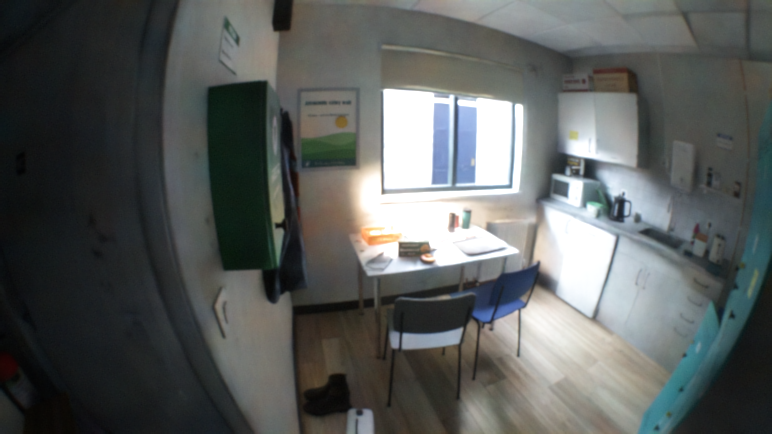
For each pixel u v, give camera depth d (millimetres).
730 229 831
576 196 2423
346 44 1950
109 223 338
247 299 797
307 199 2172
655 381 1027
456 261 1820
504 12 1795
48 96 216
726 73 582
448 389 1572
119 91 246
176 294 348
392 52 2048
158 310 331
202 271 459
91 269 331
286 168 1072
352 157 2187
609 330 1832
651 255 1457
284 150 1079
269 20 1232
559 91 2599
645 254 1520
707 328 493
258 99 531
